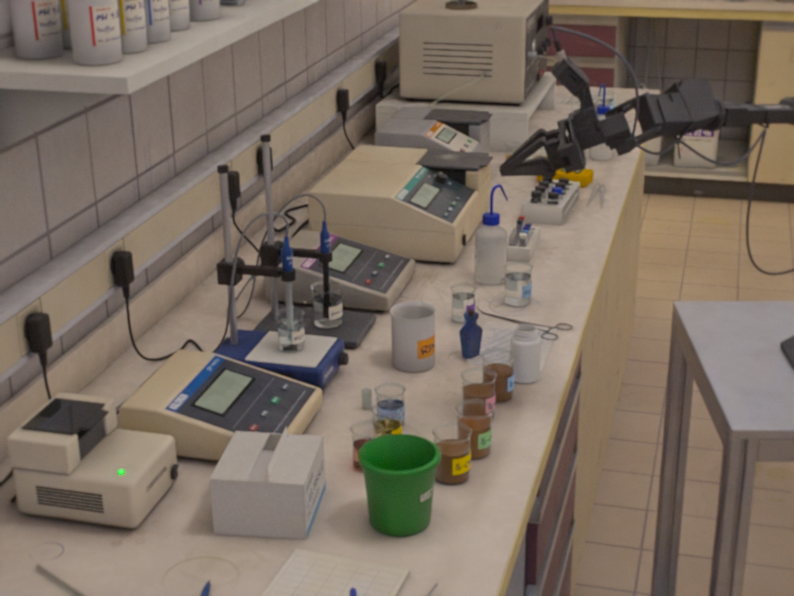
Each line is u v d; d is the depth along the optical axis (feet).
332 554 5.069
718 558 6.112
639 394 12.928
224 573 4.956
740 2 17.687
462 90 10.678
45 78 5.120
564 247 8.402
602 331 9.678
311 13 9.627
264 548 5.116
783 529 10.558
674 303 7.262
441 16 10.490
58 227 6.228
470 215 8.427
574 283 7.793
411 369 6.621
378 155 8.929
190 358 6.225
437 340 7.017
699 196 19.067
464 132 9.618
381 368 6.688
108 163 6.666
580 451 8.760
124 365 6.764
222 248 8.167
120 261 6.446
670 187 19.132
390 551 5.084
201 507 5.414
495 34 10.428
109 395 6.430
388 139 9.321
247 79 8.473
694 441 11.988
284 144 8.851
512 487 5.536
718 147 20.216
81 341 6.499
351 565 4.962
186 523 5.298
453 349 6.902
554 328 7.144
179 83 7.433
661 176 19.105
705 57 20.265
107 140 6.634
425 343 6.582
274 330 7.044
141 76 5.145
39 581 4.922
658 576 7.855
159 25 5.663
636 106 5.237
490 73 10.561
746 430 5.836
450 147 9.252
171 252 7.534
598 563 10.133
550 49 18.649
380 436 5.300
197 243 7.900
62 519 5.339
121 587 4.878
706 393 6.415
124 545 5.149
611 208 9.163
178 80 7.416
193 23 6.158
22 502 5.311
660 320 14.705
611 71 18.536
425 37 10.592
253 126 8.554
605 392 10.512
